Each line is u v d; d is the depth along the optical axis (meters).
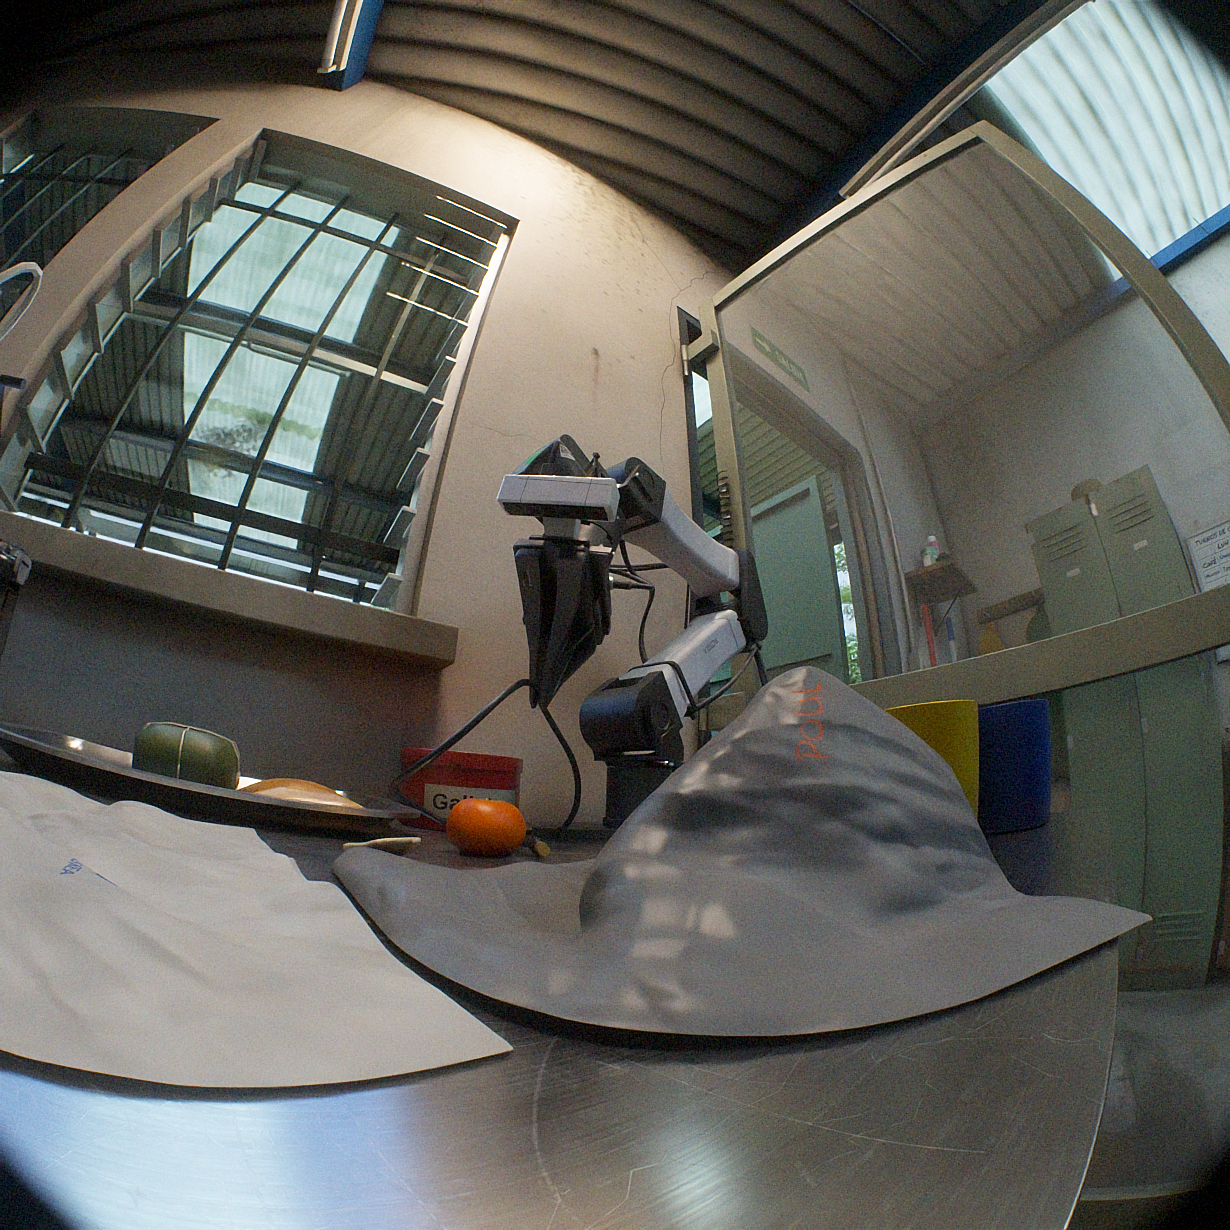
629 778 0.444
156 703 0.366
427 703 0.561
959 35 0.472
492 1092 0.050
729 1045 0.067
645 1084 0.056
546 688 0.387
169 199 0.397
